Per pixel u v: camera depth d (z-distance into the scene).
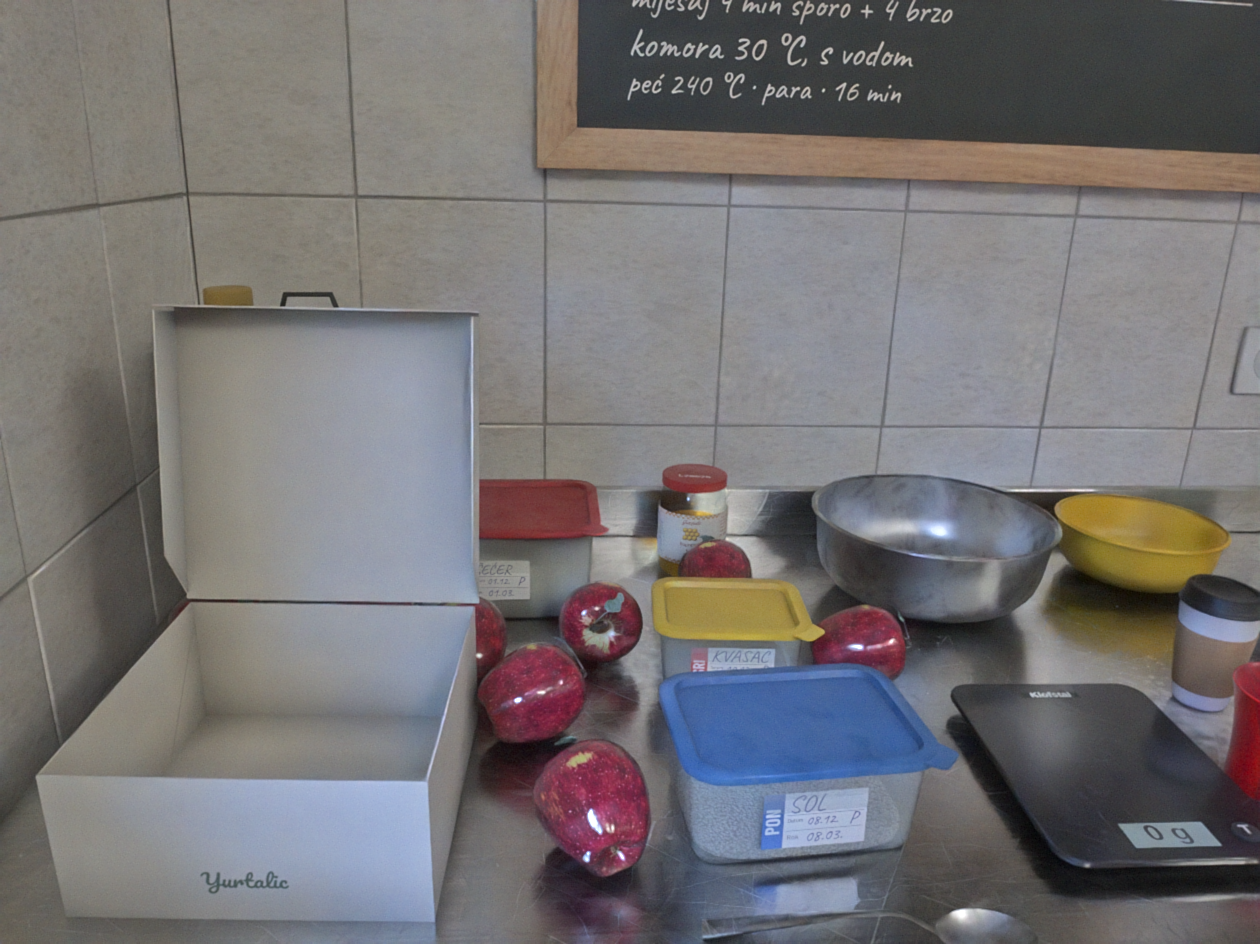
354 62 0.985
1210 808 0.663
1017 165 1.048
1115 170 1.058
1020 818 0.677
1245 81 1.049
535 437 1.130
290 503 0.732
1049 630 0.953
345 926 0.566
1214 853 0.619
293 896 0.563
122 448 0.859
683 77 1.002
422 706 0.774
